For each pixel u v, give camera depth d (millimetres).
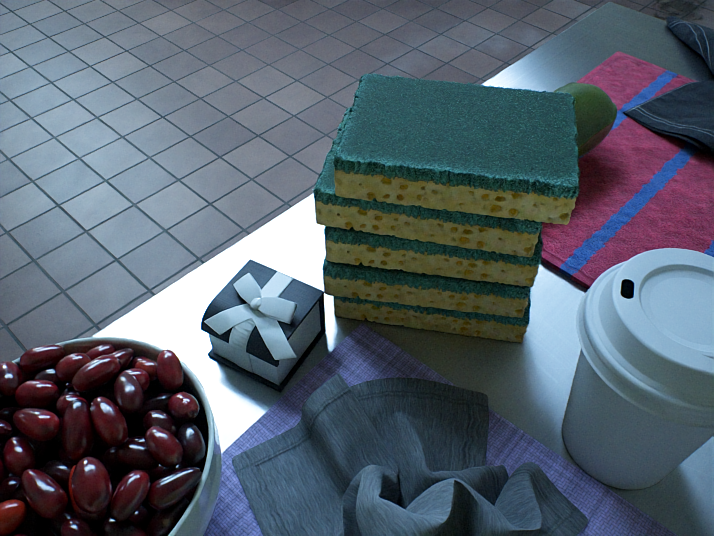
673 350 280
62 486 298
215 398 410
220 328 402
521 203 348
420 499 323
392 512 296
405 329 446
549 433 393
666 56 691
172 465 299
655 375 285
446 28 2581
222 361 426
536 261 381
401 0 2746
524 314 420
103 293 1651
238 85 2304
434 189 353
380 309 439
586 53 695
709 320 296
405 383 407
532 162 348
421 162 348
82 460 279
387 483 345
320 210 387
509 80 659
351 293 425
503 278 396
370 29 2577
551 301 463
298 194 1907
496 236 369
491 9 2689
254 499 361
